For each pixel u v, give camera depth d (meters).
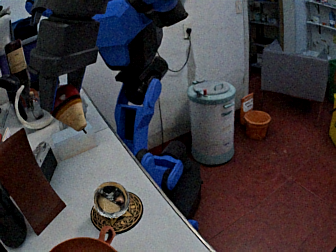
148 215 0.340
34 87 1.000
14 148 0.259
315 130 1.960
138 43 0.792
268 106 2.505
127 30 0.724
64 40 0.233
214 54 1.866
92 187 0.407
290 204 1.301
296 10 2.275
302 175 1.502
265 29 3.384
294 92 2.002
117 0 0.700
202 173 1.714
